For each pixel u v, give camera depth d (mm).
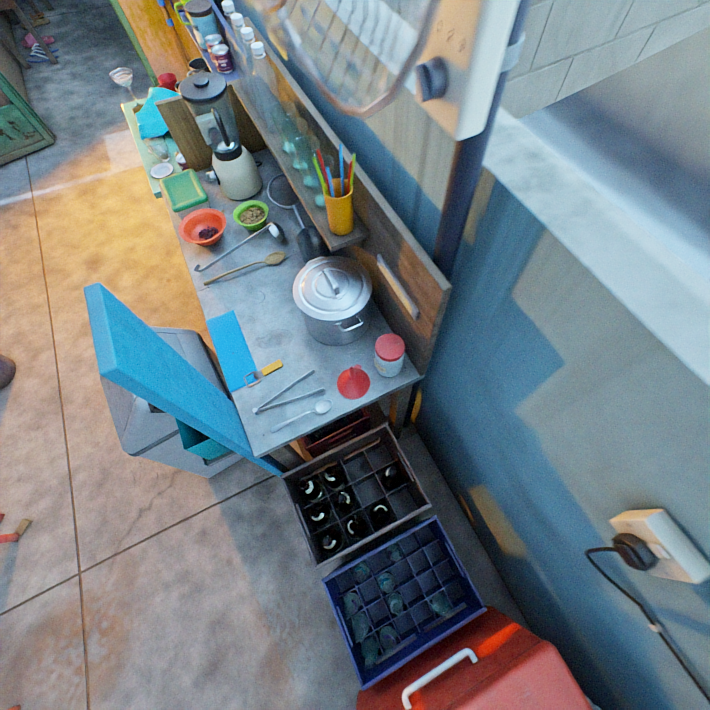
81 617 1544
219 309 1191
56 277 2366
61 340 2152
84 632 1525
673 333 432
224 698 1412
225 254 1254
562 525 848
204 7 1402
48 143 2944
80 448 1860
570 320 549
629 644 808
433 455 1742
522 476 935
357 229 939
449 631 1057
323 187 828
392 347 971
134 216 2599
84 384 2020
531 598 1293
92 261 2420
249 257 1286
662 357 437
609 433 575
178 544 1649
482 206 625
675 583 590
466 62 373
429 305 779
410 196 848
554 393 662
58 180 2787
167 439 1245
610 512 660
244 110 1402
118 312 547
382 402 1924
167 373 631
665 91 1057
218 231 1336
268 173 1484
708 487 459
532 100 1722
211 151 1468
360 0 831
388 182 924
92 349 2118
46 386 2021
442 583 1295
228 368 1091
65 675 1465
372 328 1142
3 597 1588
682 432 457
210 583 1578
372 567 1348
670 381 442
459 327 907
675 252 800
